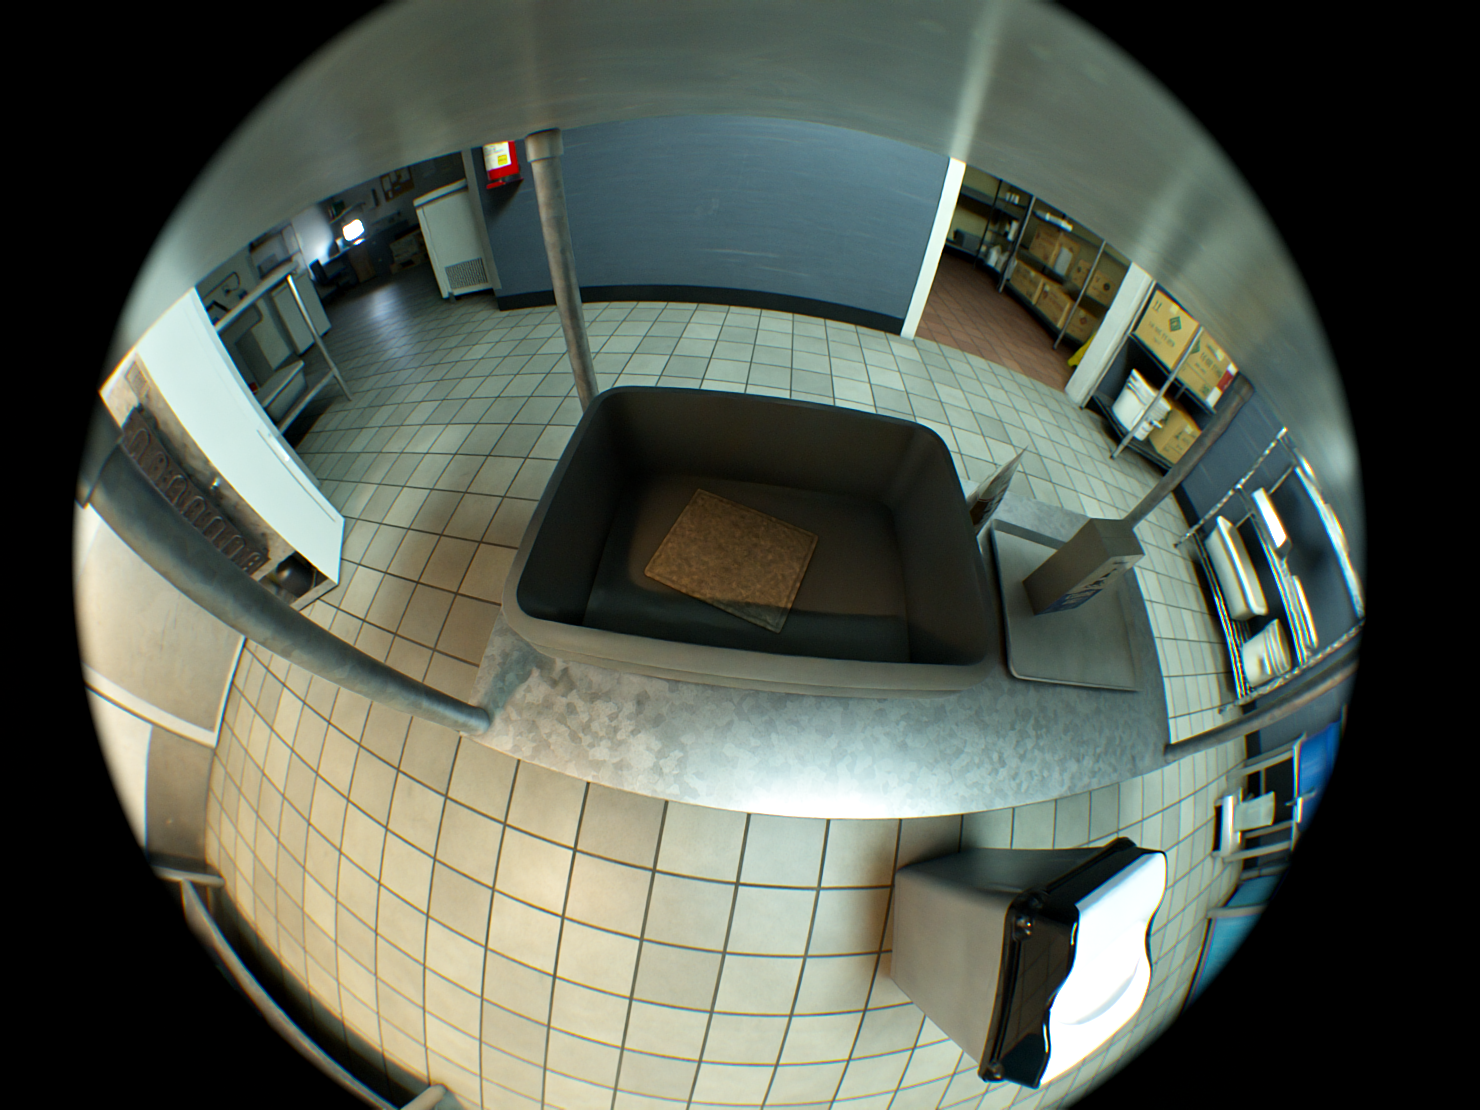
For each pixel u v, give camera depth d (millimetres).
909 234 1166
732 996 414
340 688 666
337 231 2800
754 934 494
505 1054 249
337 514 894
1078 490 1132
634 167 1078
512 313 1700
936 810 417
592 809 616
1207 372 663
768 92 153
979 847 556
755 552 569
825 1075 272
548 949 443
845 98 136
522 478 1033
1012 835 558
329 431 1235
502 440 1122
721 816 623
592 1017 361
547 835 578
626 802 629
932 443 507
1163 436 1111
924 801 426
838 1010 382
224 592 104
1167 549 1013
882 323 1580
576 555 481
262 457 519
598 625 507
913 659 477
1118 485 1193
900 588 545
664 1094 242
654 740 474
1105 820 521
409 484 1027
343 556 873
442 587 842
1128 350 1122
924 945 366
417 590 832
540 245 1403
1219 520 734
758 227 1295
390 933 367
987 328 1907
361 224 2856
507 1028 301
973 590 383
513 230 1313
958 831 583
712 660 332
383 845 490
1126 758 408
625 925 494
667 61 85
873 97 116
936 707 498
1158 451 1163
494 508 975
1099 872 204
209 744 388
